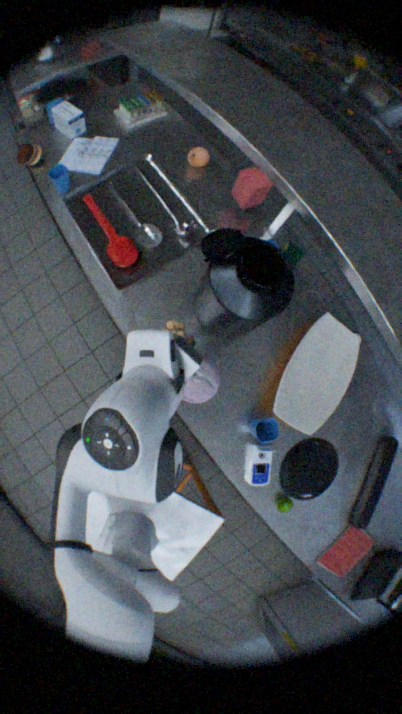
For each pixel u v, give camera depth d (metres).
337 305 1.014
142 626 0.211
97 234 0.902
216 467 1.717
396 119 1.355
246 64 0.701
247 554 1.639
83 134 0.961
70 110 0.842
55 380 1.632
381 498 0.929
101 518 0.819
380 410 0.983
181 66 0.649
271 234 1.008
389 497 0.936
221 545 1.626
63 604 0.969
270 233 1.008
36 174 0.899
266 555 1.657
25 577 0.941
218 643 1.424
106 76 2.102
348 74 1.270
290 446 0.902
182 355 0.479
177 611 1.460
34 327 1.655
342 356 0.945
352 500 0.908
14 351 1.606
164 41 0.676
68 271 1.750
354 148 0.693
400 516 0.932
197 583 1.540
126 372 0.418
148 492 0.344
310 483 0.879
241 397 0.902
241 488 0.854
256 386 0.915
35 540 1.364
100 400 0.321
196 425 0.865
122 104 0.921
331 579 0.837
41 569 1.124
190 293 0.926
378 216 0.654
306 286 1.003
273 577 1.629
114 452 0.298
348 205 0.638
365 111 1.278
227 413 0.886
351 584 0.844
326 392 0.925
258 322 0.685
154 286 0.910
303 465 0.886
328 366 0.952
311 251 2.076
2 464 1.461
